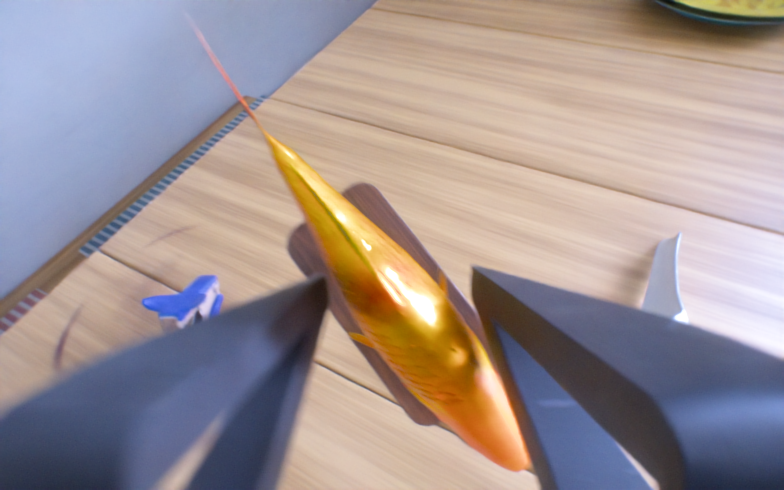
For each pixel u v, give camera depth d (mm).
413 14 564
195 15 848
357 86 465
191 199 372
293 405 92
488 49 493
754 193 329
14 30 603
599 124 395
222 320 79
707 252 299
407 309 93
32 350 291
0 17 585
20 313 632
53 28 644
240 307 87
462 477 224
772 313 268
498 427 101
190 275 321
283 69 1132
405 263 101
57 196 730
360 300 98
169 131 884
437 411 105
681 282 286
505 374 94
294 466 234
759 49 452
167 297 264
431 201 350
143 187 841
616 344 57
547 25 517
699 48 461
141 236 349
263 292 306
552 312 72
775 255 294
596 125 394
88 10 678
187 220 357
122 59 750
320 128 422
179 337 70
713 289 281
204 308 282
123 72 759
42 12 625
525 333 79
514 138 391
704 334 57
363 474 229
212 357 62
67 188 740
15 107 635
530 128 398
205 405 58
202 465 79
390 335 96
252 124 435
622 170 355
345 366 267
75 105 707
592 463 74
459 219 335
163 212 365
